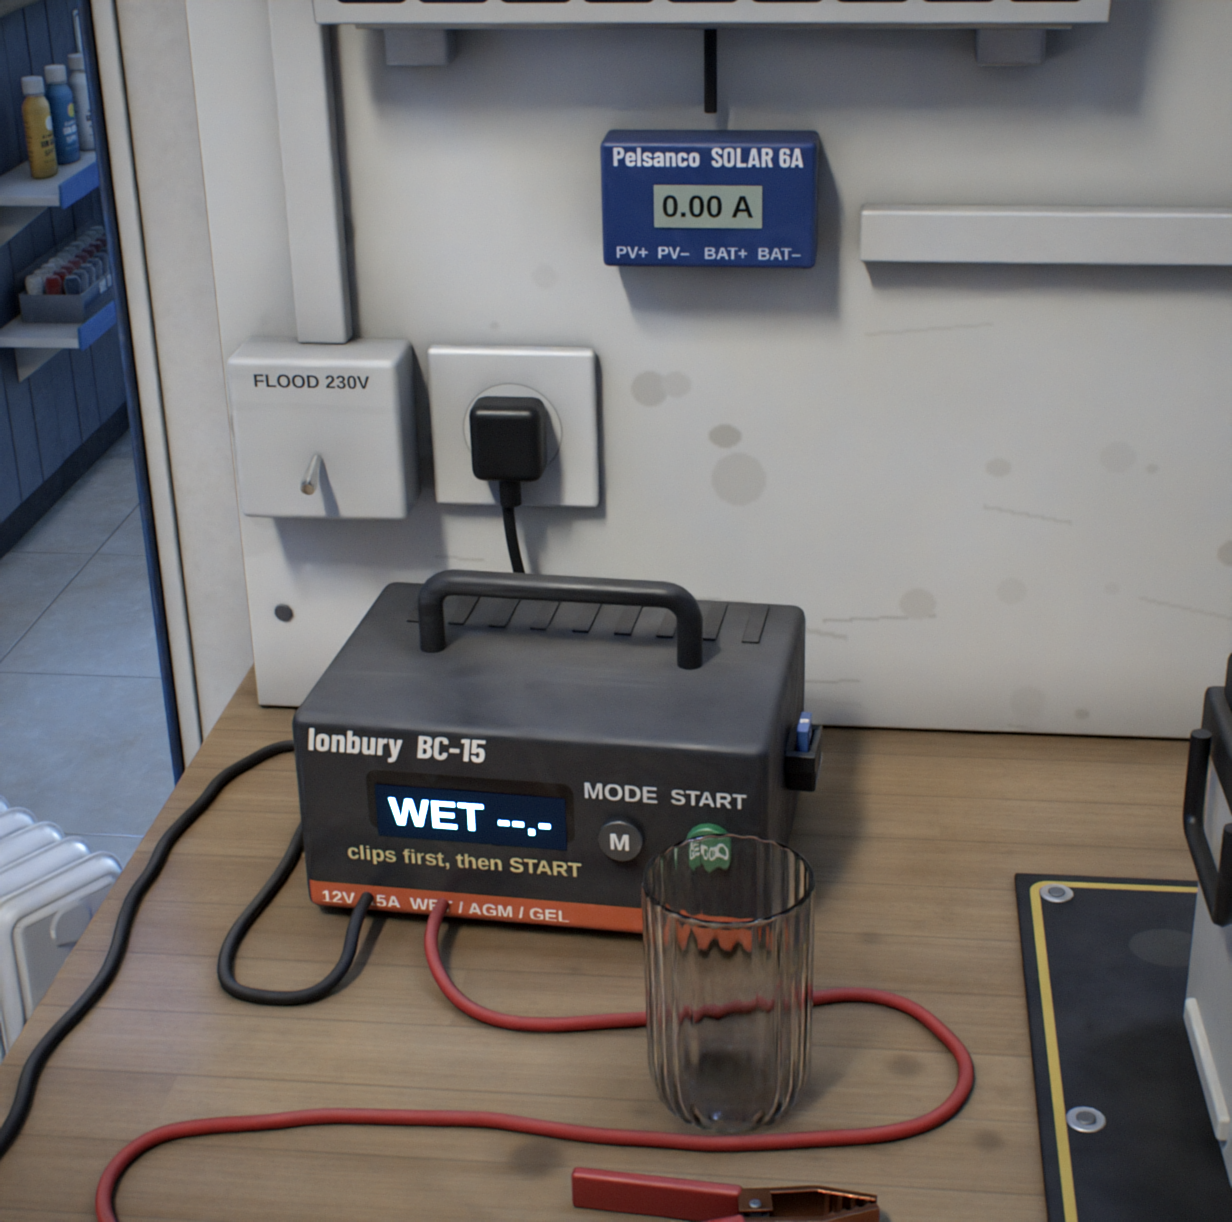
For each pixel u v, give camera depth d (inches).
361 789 36.24
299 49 38.52
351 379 40.08
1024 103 38.08
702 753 34.74
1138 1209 30.06
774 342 40.47
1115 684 42.65
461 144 39.56
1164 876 38.41
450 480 41.98
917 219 38.54
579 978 35.81
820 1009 34.87
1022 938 36.40
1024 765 42.30
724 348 40.63
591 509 42.35
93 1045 34.34
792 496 41.75
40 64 138.61
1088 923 36.77
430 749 35.65
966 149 38.54
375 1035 34.45
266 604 44.08
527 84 38.95
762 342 40.50
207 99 39.75
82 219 146.64
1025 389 40.30
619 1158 31.53
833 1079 33.16
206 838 40.29
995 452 40.89
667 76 38.60
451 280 40.69
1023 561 41.77
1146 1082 32.70
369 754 35.91
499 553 42.99
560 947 36.68
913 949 36.42
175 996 35.56
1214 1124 30.84
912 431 40.90
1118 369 39.93
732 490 41.84
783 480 41.63
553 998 35.30
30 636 128.25
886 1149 31.60
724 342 40.58
